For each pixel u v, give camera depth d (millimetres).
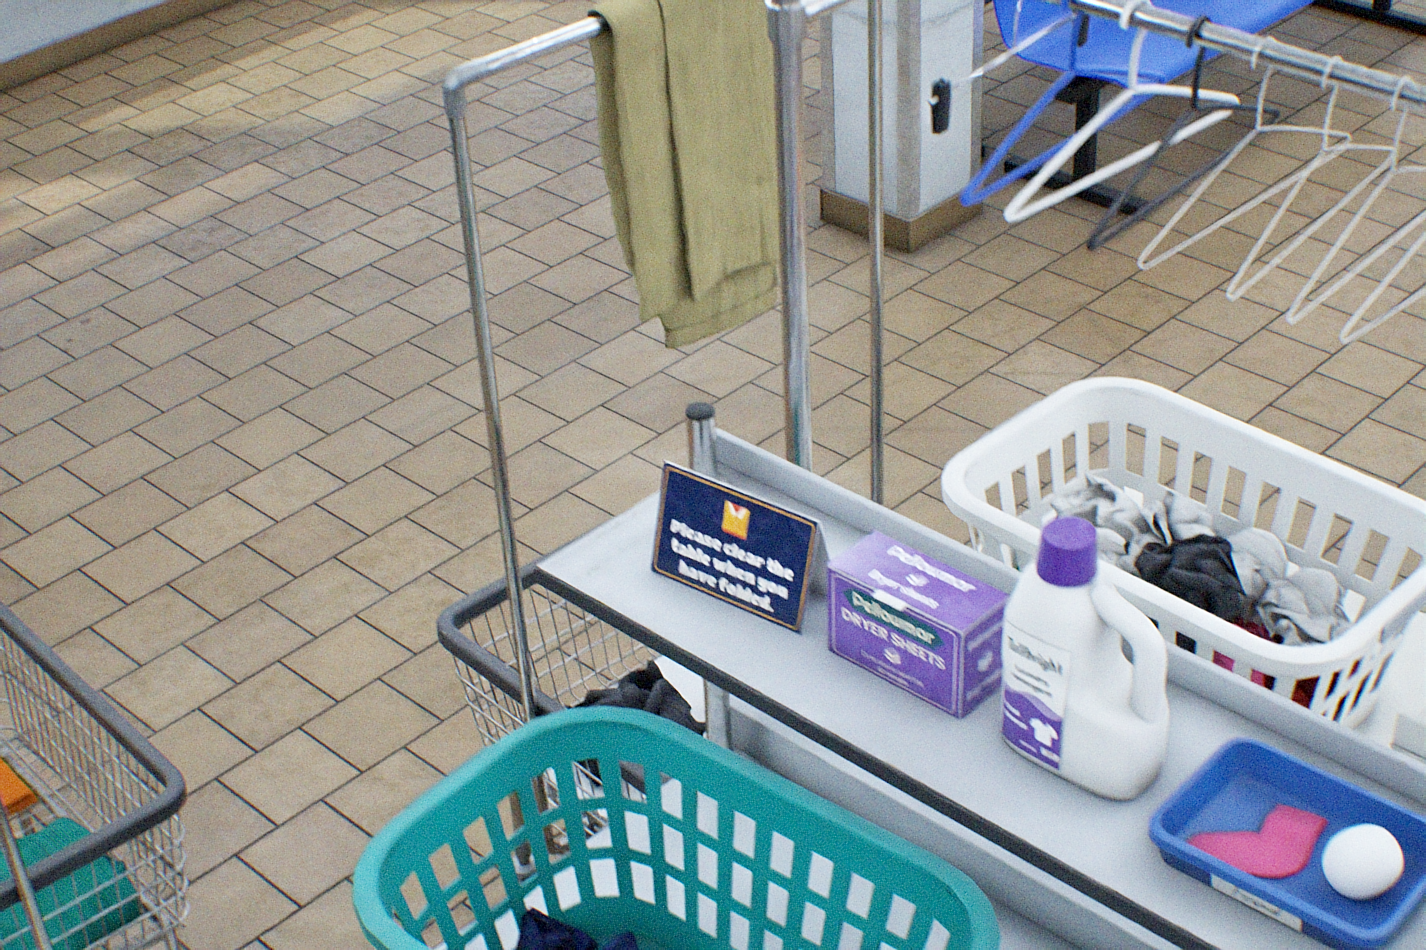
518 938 2317
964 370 5135
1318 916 1756
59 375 5333
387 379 5231
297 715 4177
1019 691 1960
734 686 2129
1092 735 1916
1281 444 2712
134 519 4776
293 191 6146
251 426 5081
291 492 4836
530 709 3114
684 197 2835
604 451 4914
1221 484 2793
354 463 4924
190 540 4696
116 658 4354
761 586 2196
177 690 4258
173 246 5895
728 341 5303
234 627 4424
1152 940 2291
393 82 6776
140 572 4604
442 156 6289
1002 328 5293
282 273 5725
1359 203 5776
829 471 4801
